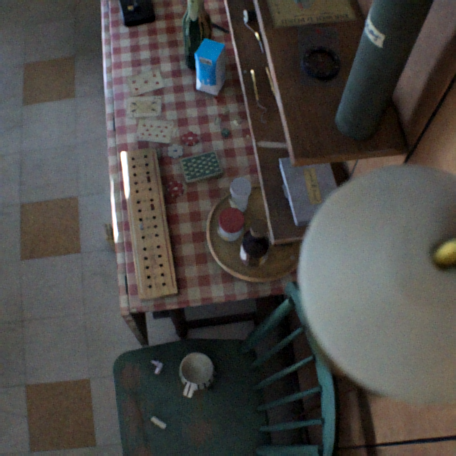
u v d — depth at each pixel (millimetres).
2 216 2090
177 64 1459
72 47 2400
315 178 989
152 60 1464
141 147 1363
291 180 987
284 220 981
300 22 793
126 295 1249
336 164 1024
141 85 1432
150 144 1366
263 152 1031
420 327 289
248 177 1336
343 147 715
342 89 750
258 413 1415
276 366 1900
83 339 1922
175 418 1407
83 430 1805
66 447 1781
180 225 1288
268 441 1388
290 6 805
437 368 291
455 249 280
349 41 783
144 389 1433
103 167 2175
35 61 2371
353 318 300
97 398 1847
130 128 1383
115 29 1505
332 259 314
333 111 736
